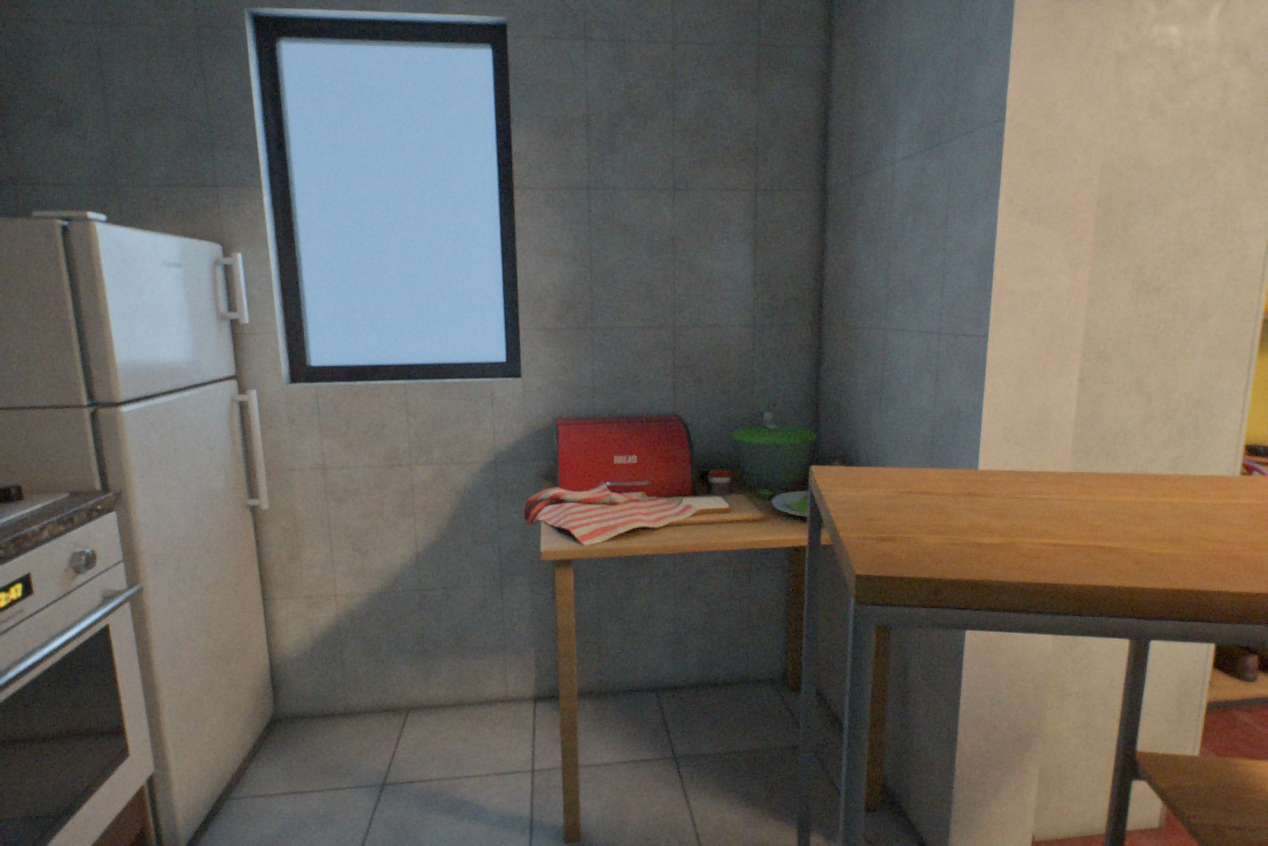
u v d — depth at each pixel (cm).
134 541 145.6
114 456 142.1
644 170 200.7
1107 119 134.9
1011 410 136.6
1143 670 118.1
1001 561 76.9
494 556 215.3
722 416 216.6
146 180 185.1
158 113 182.7
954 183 142.7
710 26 196.1
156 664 151.0
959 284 142.2
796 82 201.8
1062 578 72.1
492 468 210.4
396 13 185.9
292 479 203.5
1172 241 141.1
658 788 183.1
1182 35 133.9
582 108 195.7
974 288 137.2
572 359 207.7
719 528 161.3
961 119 139.6
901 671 171.8
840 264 199.2
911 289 160.9
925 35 151.5
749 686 230.9
